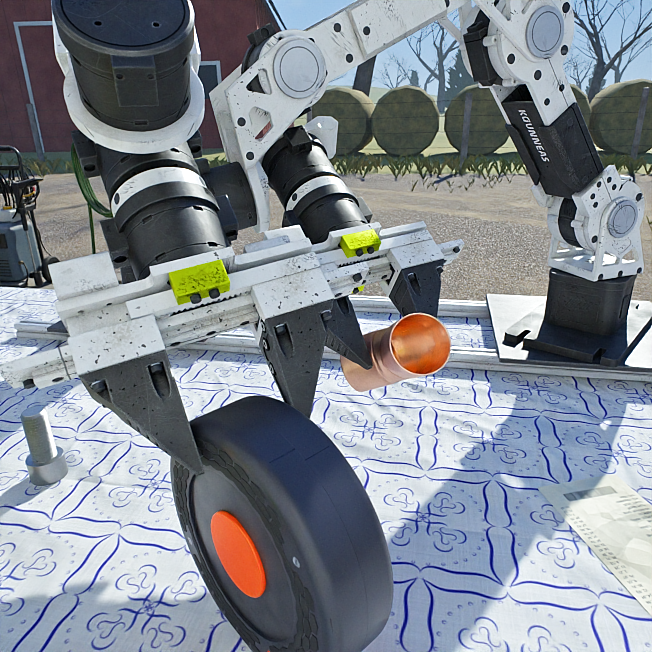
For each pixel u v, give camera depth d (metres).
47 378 0.265
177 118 0.285
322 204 0.437
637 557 0.371
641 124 8.639
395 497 0.434
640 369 0.580
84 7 0.239
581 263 0.649
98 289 0.273
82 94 0.269
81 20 0.235
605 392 0.583
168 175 0.302
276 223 5.461
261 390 0.603
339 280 0.323
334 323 0.392
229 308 0.296
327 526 0.235
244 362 0.670
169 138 0.280
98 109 0.268
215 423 0.268
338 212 0.430
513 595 0.345
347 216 0.429
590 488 0.438
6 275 3.409
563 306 0.656
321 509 0.237
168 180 0.300
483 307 0.783
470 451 0.489
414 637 0.319
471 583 0.354
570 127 0.530
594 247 0.605
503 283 3.496
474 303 0.796
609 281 0.617
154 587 0.357
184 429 0.269
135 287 0.278
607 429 0.517
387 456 0.485
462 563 0.370
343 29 0.425
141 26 0.241
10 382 0.266
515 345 0.638
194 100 0.294
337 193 0.440
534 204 6.175
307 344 0.295
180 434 0.269
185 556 0.381
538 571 0.362
